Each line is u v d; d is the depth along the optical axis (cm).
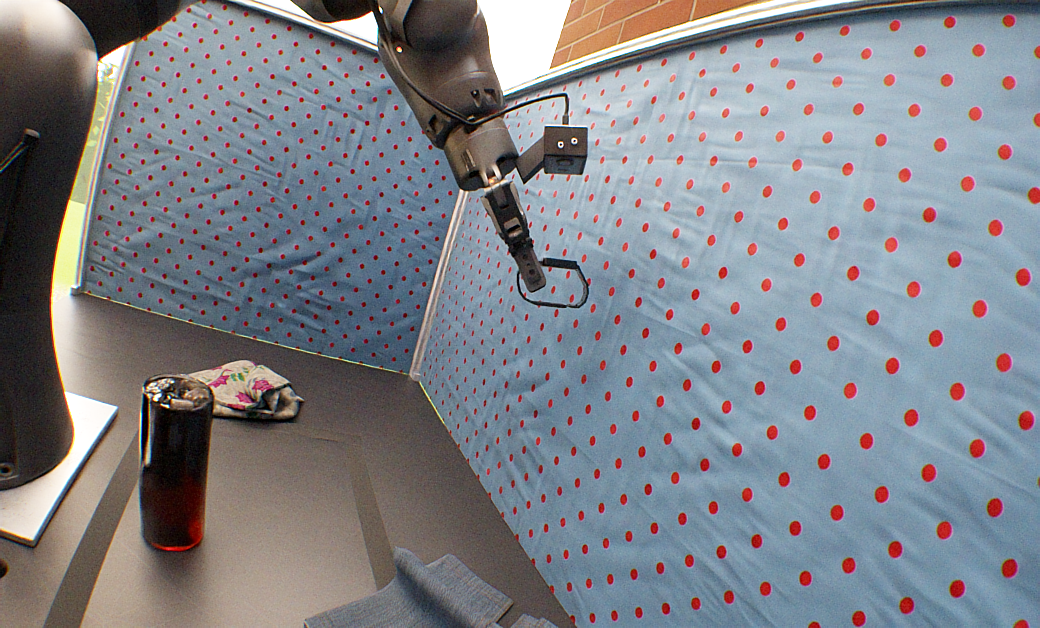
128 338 70.7
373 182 103.7
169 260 86.6
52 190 29.3
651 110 57.8
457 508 67.1
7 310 27.9
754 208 41.3
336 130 97.2
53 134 27.0
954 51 24.1
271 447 62.3
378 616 40.6
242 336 97.4
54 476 33.1
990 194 21.8
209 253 90.6
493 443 76.4
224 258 92.4
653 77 58.6
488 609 47.5
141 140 77.8
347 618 38.4
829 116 34.8
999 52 20.6
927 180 26.4
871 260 30.1
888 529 24.7
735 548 35.4
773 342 37.0
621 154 61.9
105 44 36.4
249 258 95.0
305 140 94.7
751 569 33.5
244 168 90.1
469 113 46.7
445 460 80.8
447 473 76.5
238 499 48.5
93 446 41.4
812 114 36.5
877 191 30.2
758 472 35.5
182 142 82.4
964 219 23.6
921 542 22.4
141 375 62.1
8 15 20.5
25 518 26.4
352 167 100.8
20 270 28.5
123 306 81.9
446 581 49.1
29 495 28.8
